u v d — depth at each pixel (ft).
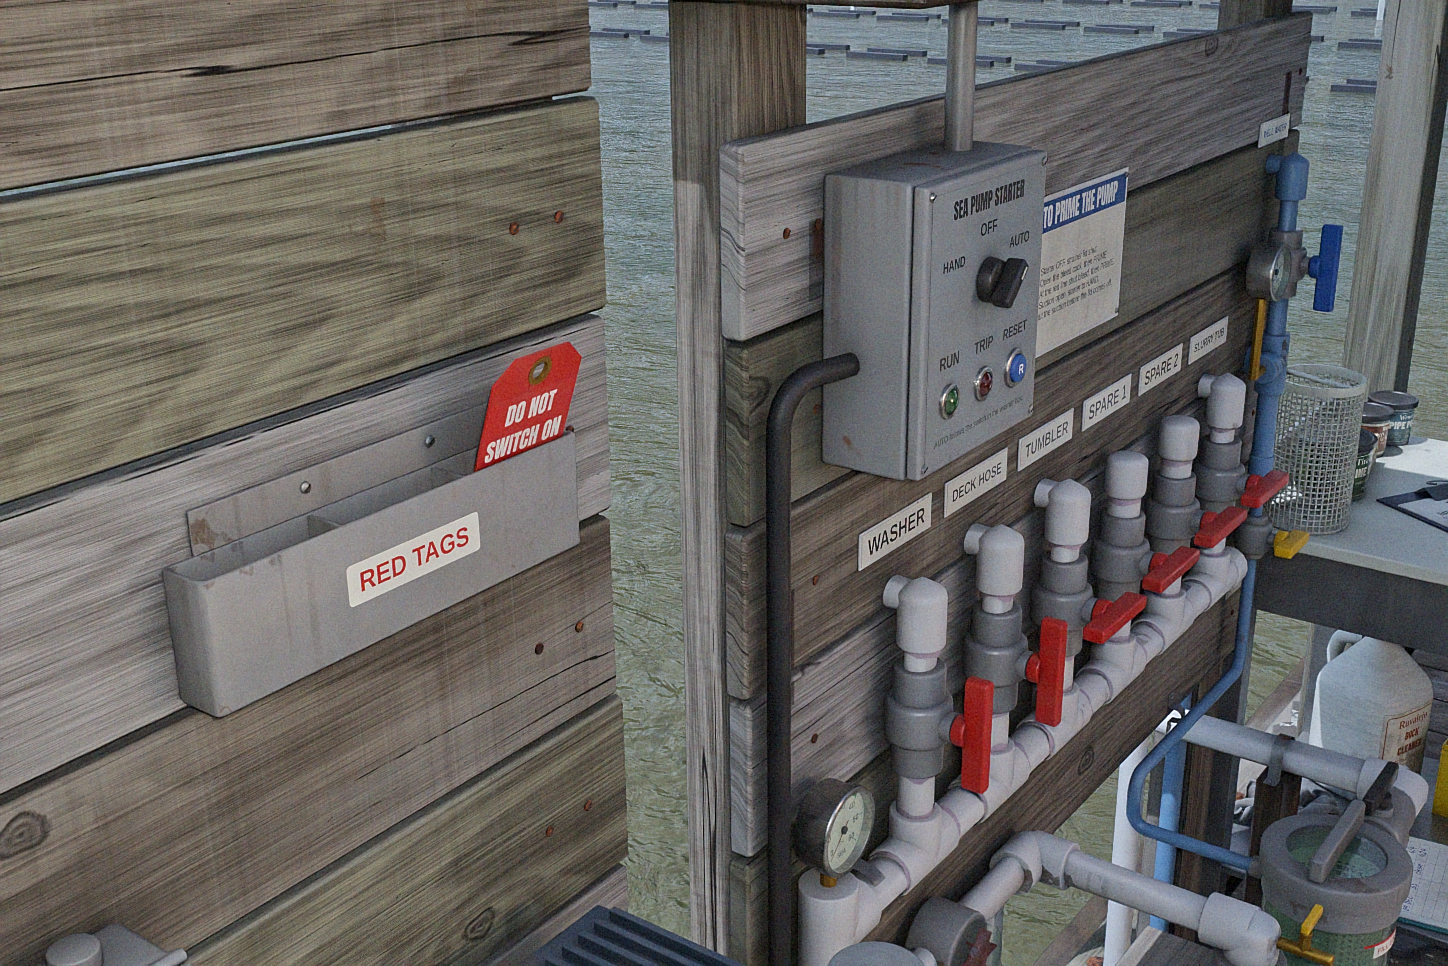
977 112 4.367
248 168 2.677
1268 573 7.381
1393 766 6.322
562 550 3.351
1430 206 8.423
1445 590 6.924
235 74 2.620
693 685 4.243
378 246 2.936
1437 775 8.634
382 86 2.870
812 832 4.191
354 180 2.861
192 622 2.675
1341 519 7.309
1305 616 7.335
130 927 2.793
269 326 2.776
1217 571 6.380
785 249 3.758
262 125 2.682
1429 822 8.216
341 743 3.110
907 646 4.466
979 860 5.408
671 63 3.701
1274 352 6.510
